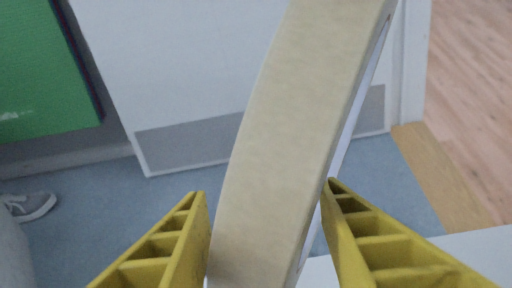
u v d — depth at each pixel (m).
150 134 1.589
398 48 1.490
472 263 0.325
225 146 1.643
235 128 1.595
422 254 0.071
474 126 1.600
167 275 0.071
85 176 1.815
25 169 1.887
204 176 1.667
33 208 1.638
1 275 1.121
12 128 1.601
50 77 1.498
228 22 1.351
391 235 0.075
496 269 0.318
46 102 1.549
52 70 1.485
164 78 1.456
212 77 1.464
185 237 0.084
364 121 1.610
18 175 1.905
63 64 1.474
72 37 1.492
